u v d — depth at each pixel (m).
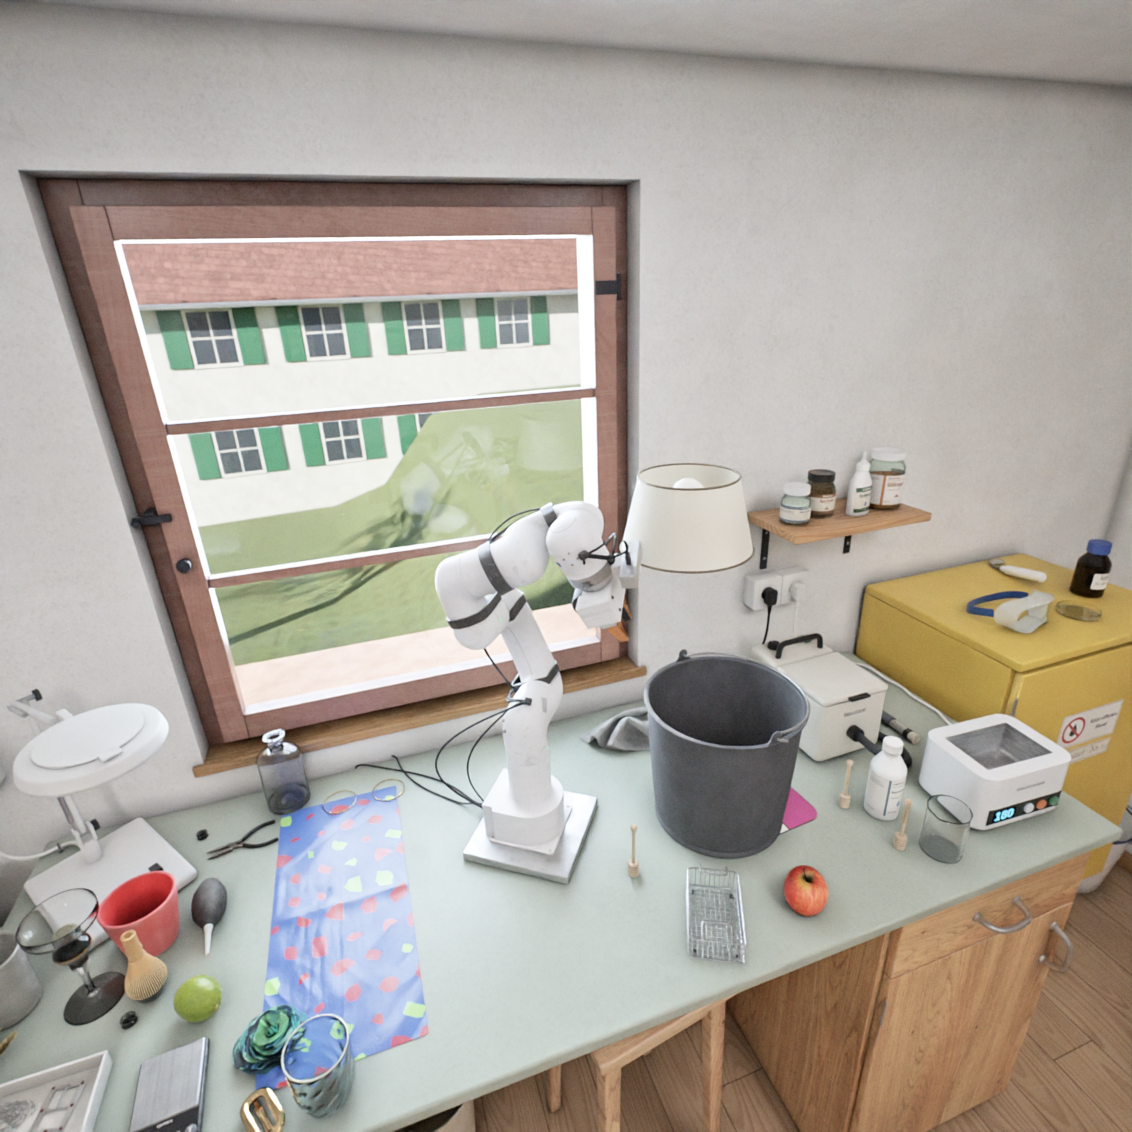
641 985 0.955
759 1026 1.623
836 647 1.829
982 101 1.393
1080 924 1.971
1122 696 1.537
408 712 1.474
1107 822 1.206
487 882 1.137
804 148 1.301
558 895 1.106
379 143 1.065
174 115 0.969
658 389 1.378
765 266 1.361
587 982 0.963
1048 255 1.595
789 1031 1.484
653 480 1.170
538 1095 1.603
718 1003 1.212
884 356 1.539
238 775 1.369
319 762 1.421
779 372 1.460
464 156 1.111
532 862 1.153
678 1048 1.691
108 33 0.915
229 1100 0.835
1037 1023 1.713
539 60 1.098
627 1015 0.916
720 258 1.323
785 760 1.094
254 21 0.962
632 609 1.596
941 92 1.356
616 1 0.951
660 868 1.150
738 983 0.954
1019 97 1.419
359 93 1.033
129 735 0.859
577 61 1.117
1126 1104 1.536
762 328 1.409
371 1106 0.823
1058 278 1.630
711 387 1.417
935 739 1.255
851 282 1.441
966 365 1.630
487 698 1.514
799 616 1.741
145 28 0.926
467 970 0.987
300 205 1.108
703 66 1.186
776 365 1.452
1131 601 1.602
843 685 1.375
